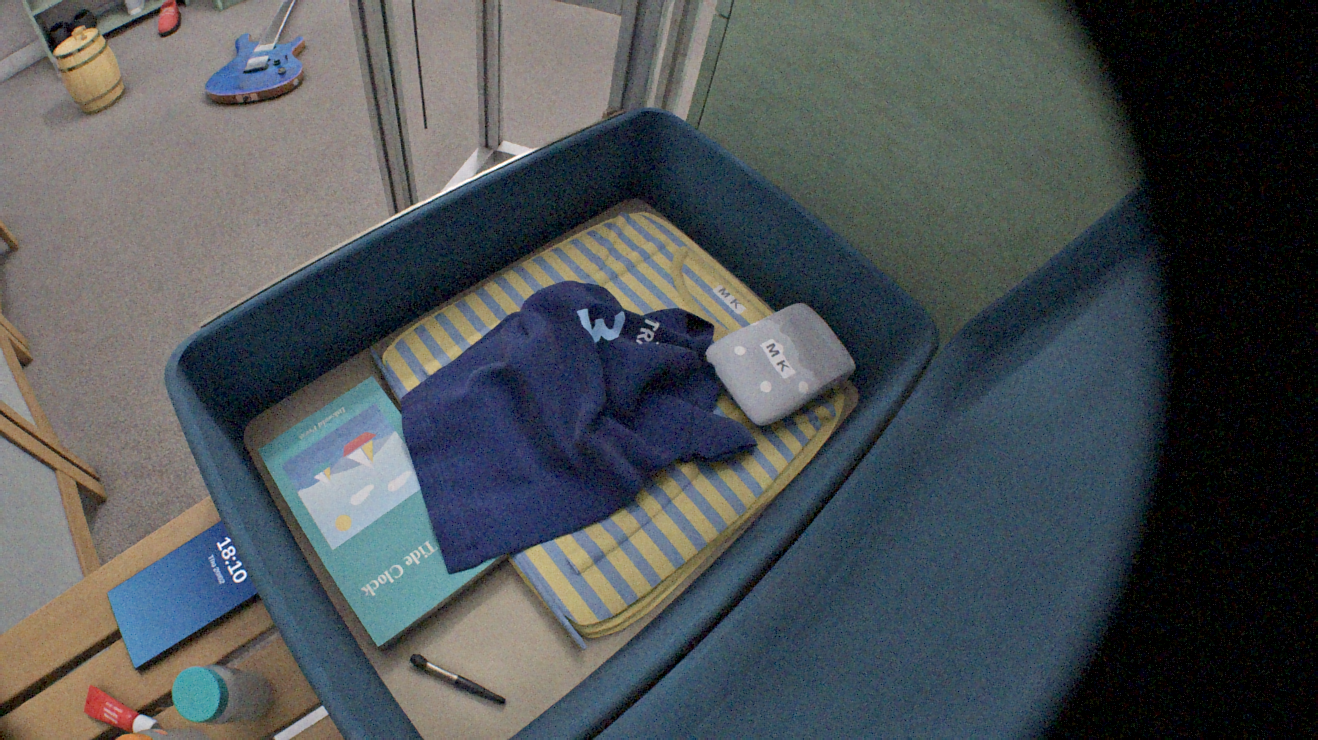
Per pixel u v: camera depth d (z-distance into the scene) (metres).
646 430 0.422
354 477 0.397
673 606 0.367
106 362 0.994
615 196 0.582
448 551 0.366
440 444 0.407
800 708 0.187
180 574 0.370
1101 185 0.254
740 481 0.407
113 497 0.843
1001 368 0.307
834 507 0.288
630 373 0.408
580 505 0.392
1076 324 0.242
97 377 0.974
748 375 0.427
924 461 0.303
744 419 0.433
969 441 0.269
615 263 0.519
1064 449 0.172
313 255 1.156
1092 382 0.185
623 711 0.342
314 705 0.336
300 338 0.421
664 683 0.240
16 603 0.449
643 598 0.366
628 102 0.579
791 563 0.270
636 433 0.422
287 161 1.333
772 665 0.240
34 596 0.491
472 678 0.342
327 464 0.401
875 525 0.282
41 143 1.446
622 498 0.390
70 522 0.669
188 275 1.122
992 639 0.129
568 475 0.403
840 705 0.168
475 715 0.328
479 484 0.398
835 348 0.441
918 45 0.323
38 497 0.623
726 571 0.310
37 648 0.327
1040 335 0.283
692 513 0.393
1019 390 0.256
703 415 0.417
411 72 1.570
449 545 0.368
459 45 1.669
